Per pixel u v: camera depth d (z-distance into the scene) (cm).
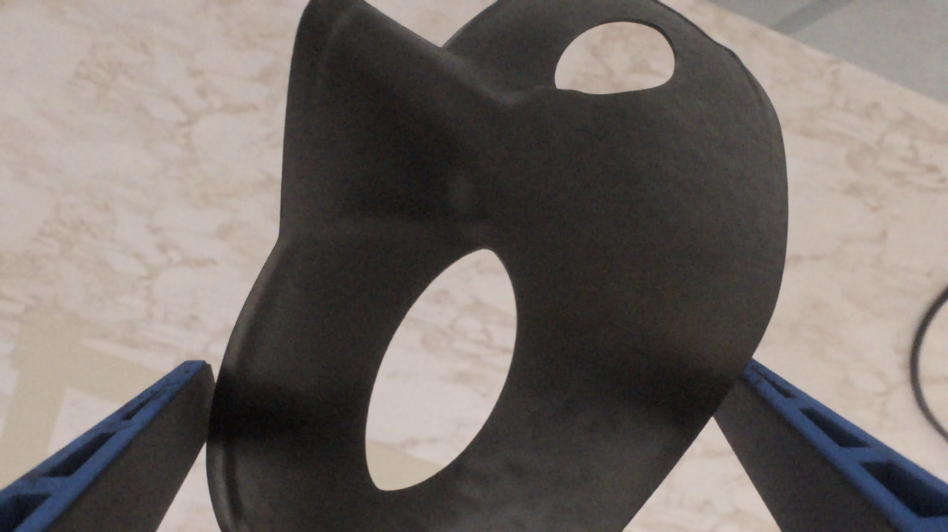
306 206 10.2
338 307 9.5
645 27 35.7
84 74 35.3
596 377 9.0
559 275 8.7
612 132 9.4
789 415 8.4
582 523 9.4
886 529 6.4
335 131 9.0
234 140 36.1
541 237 8.7
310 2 8.2
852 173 37.4
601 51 35.9
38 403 38.2
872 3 54.4
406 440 39.3
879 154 37.3
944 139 37.2
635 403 9.1
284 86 35.7
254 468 9.9
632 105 9.8
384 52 8.4
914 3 52.0
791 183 37.4
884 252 38.2
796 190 37.5
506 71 11.1
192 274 37.3
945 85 64.4
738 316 9.4
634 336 9.0
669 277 9.0
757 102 12.8
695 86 11.4
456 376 38.7
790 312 38.7
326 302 9.6
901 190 37.7
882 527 6.4
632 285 8.9
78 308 37.4
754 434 9.2
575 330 8.8
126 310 37.5
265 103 35.8
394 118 8.7
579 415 9.0
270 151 36.3
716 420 10.6
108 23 34.9
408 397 38.9
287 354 9.7
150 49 35.2
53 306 37.3
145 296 37.4
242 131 36.0
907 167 37.4
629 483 9.4
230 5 34.9
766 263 9.9
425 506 9.2
